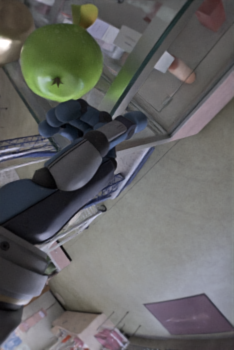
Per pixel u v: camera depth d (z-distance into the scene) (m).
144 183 1.291
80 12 0.115
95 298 2.510
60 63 0.118
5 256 0.062
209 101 0.467
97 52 0.138
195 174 1.029
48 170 0.090
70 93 0.150
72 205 0.095
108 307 2.339
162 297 1.524
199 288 1.221
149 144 0.425
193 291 1.266
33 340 3.136
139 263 1.583
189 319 1.371
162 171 1.170
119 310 2.158
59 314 3.914
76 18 0.132
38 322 3.511
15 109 2.368
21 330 2.868
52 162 0.091
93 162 0.099
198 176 1.020
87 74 0.135
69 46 0.115
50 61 0.116
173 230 1.242
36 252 0.077
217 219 1.007
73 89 0.146
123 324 2.253
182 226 1.185
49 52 0.112
